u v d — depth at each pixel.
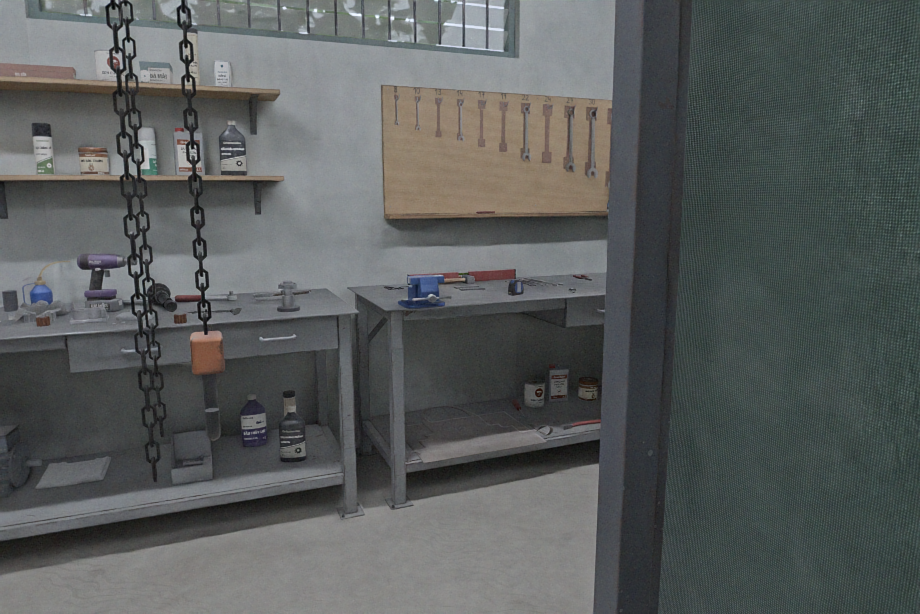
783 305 0.469
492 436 2.931
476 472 2.982
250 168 2.870
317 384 3.046
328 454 2.738
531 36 3.289
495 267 3.421
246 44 2.781
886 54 0.385
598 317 2.895
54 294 2.651
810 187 0.441
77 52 2.546
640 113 0.524
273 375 3.058
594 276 3.486
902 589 0.398
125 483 2.455
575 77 3.424
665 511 0.611
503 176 3.334
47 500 2.312
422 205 3.190
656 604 0.629
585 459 3.124
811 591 0.462
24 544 2.350
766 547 0.499
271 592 2.072
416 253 3.238
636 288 0.551
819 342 0.443
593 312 2.881
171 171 2.748
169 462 2.653
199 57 2.719
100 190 2.656
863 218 0.407
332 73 2.940
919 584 0.388
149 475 2.527
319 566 2.221
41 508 2.252
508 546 2.347
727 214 0.514
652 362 0.571
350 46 2.952
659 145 0.537
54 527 2.170
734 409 0.521
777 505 0.486
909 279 0.382
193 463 2.616
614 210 0.565
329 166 3.003
